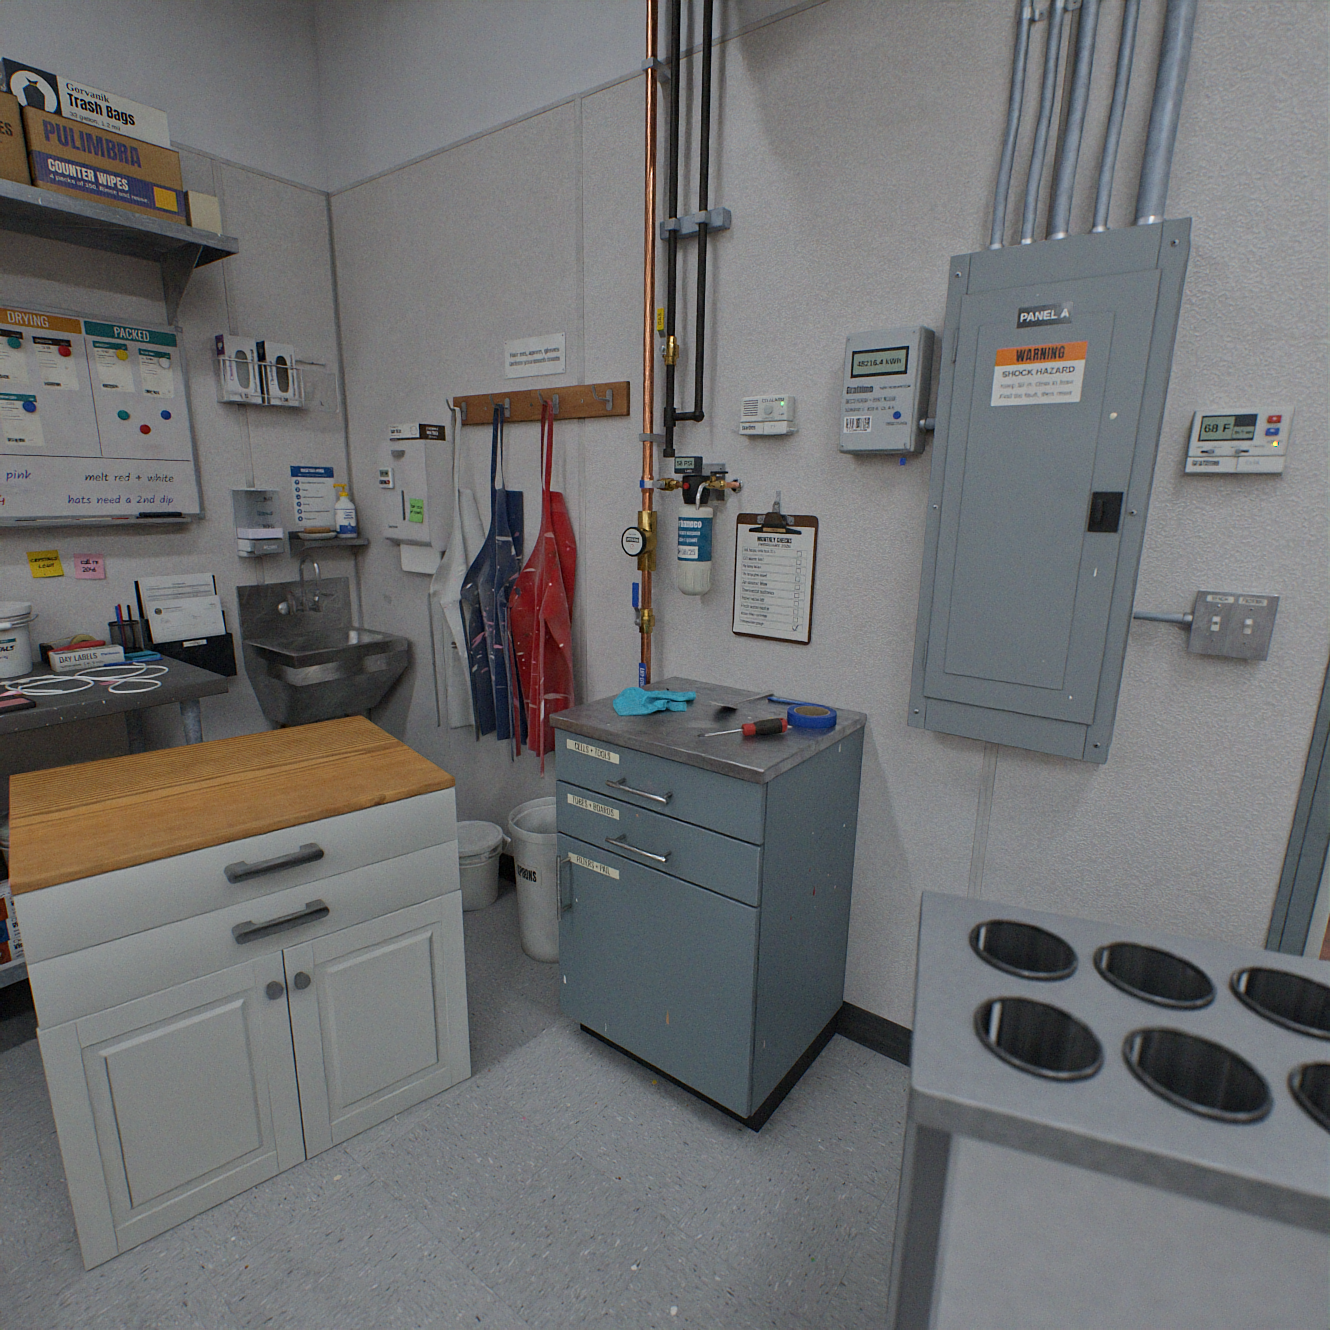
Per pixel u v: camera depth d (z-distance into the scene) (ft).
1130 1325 2.346
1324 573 4.226
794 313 5.816
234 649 8.977
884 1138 5.631
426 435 8.320
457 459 8.118
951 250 5.079
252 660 8.941
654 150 6.069
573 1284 4.567
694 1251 4.775
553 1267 4.665
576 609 7.768
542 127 6.956
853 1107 5.910
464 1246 4.785
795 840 5.321
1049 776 5.287
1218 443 4.309
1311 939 4.997
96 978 4.341
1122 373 4.288
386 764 5.816
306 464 9.321
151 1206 4.777
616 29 6.316
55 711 5.980
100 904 4.286
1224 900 4.786
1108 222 4.538
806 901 5.643
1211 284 4.302
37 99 6.376
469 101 7.438
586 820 5.861
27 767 7.570
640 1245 4.808
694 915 5.356
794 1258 4.741
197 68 7.815
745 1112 5.392
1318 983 2.855
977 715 5.122
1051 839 5.353
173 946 4.568
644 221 6.214
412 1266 4.658
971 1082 2.380
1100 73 4.437
